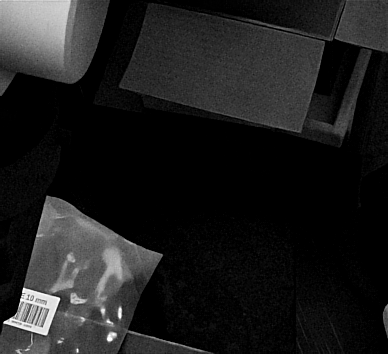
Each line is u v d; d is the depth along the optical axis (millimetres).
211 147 1459
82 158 1669
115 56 1470
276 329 1503
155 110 1421
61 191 1643
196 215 1603
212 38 1236
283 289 1532
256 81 1215
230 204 1607
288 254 1559
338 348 1308
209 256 1568
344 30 1214
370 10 1229
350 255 1347
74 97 849
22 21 343
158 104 1402
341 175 1434
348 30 1215
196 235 1587
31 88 407
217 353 1486
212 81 1221
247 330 1501
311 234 1388
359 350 1304
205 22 1241
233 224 1591
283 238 1572
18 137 410
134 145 1520
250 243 1573
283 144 1395
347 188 1464
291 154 1416
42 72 362
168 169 1561
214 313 1516
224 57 1229
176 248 1579
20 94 403
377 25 1218
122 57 1468
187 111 1401
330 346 1310
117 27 1790
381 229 1221
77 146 1681
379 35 1211
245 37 1229
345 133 1346
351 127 1377
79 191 1640
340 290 1345
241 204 1606
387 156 1625
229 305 1520
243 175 1508
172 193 1625
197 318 1514
